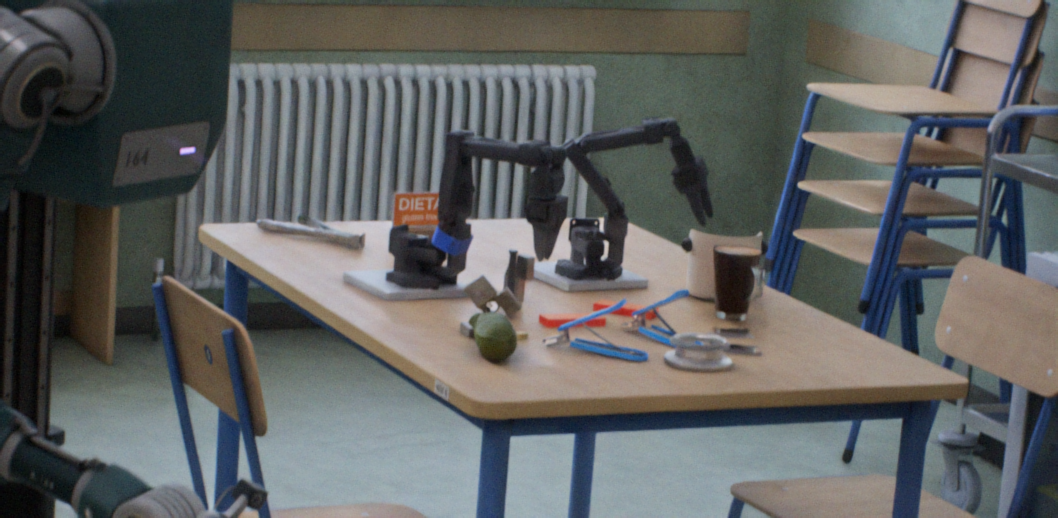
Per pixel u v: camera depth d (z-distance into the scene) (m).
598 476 6.698
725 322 4.799
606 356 4.515
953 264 6.986
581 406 4.263
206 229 5.196
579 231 4.991
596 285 4.953
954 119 6.842
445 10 7.780
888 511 4.919
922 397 4.502
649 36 8.054
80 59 2.947
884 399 4.474
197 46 3.094
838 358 4.618
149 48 3.034
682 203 8.237
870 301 6.872
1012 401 5.122
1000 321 4.969
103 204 3.055
